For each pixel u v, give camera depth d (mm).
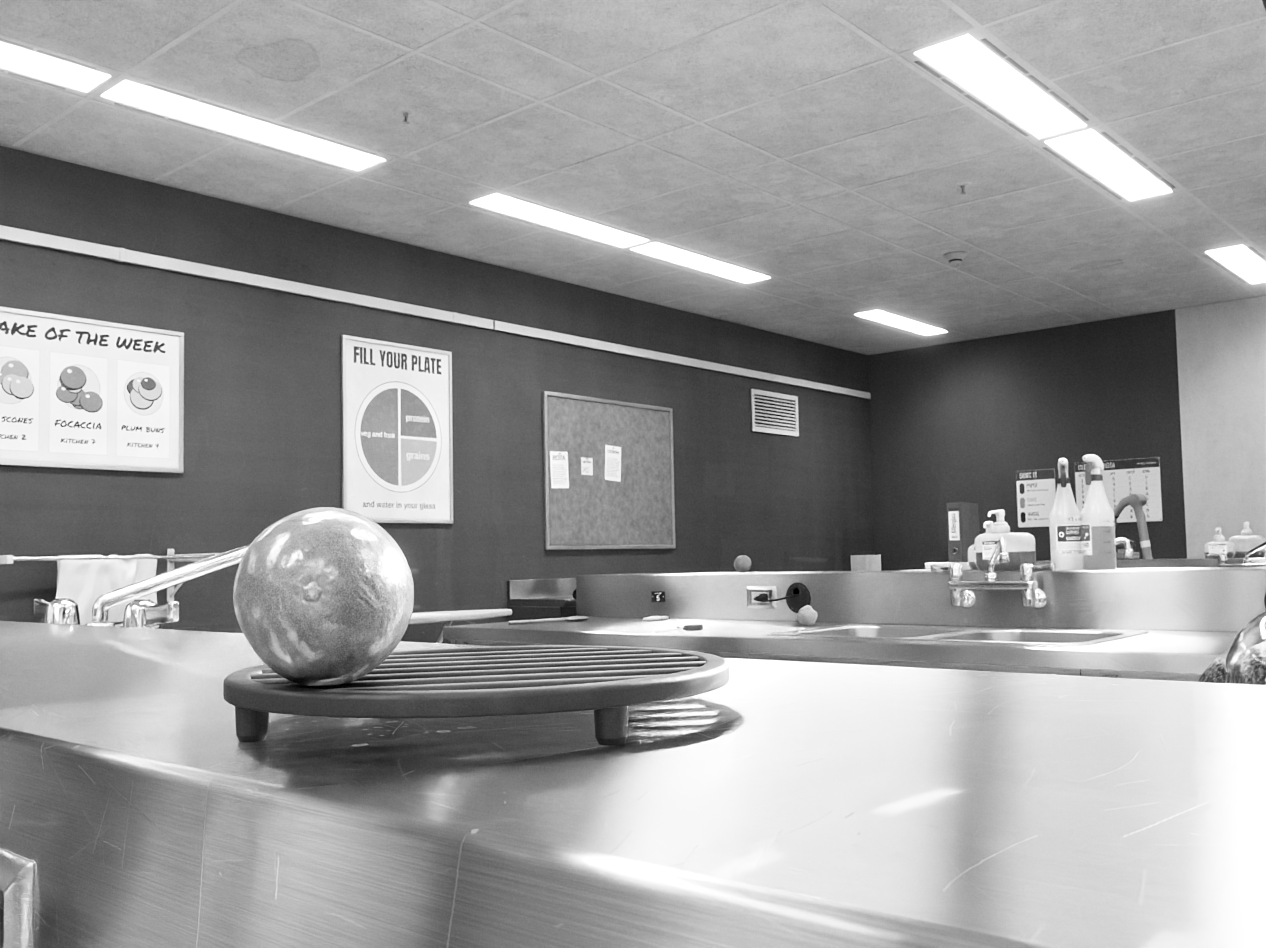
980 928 169
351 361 5695
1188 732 344
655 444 7453
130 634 984
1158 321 8139
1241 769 286
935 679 503
